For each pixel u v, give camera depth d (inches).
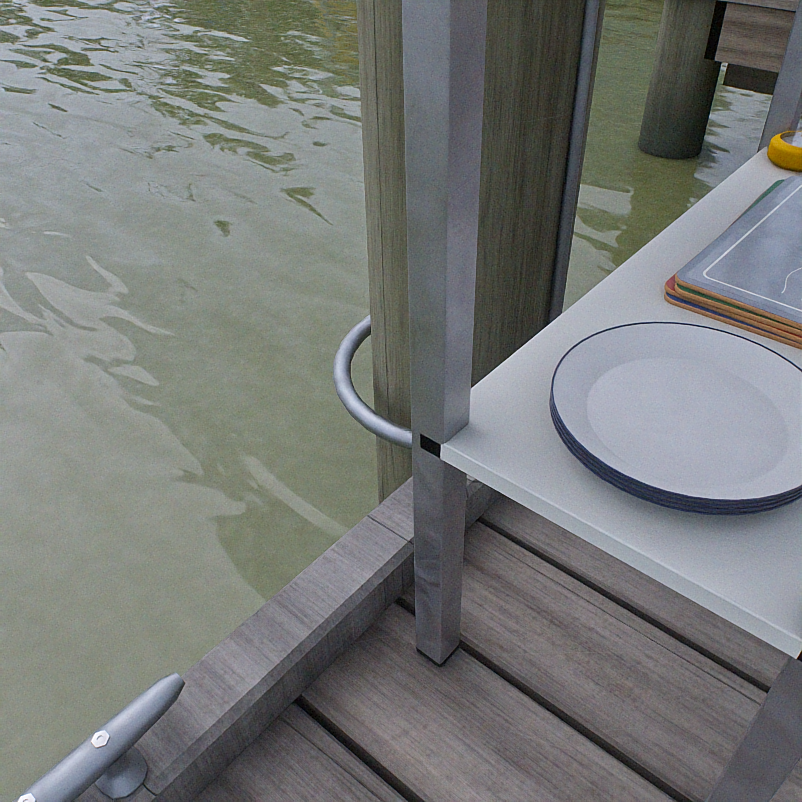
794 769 25.52
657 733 26.62
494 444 21.02
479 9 14.54
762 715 18.14
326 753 26.38
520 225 34.74
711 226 30.53
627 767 25.83
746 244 27.81
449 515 23.38
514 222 34.55
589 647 29.31
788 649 16.49
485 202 33.65
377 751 26.37
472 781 25.51
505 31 29.08
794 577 17.36
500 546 33.21
